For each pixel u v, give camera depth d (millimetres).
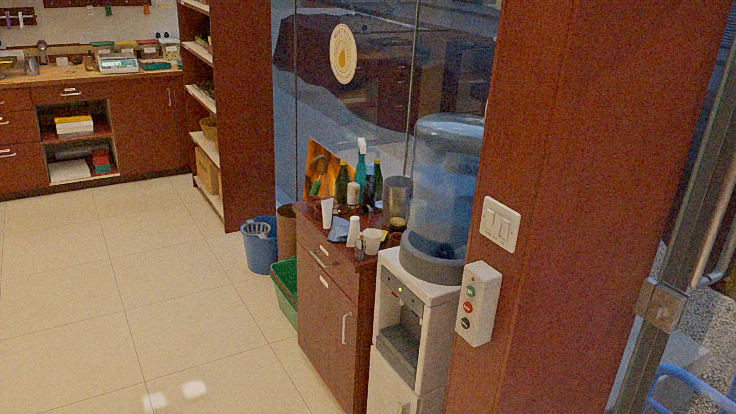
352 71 2664
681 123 1230
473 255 1295
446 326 1717
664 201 1331
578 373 1467
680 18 1075
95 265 3319
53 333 2730
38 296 3003
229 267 3378
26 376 2450
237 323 2886
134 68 4095
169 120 4371
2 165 3886
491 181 1193
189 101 4138
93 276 3211
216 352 2673
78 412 2282
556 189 1090
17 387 2386
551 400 1451
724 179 1171
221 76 3311
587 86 1013
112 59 4114
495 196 1191
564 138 1039
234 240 3685
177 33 4760
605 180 1165
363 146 2225
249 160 3630
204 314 2941
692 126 1260
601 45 988
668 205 1350
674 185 1326
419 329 1905
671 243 1378
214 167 4001
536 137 1057
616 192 1205
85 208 4005
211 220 3930
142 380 2474
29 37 4210
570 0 930
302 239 2325
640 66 1070
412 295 1712
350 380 2147
